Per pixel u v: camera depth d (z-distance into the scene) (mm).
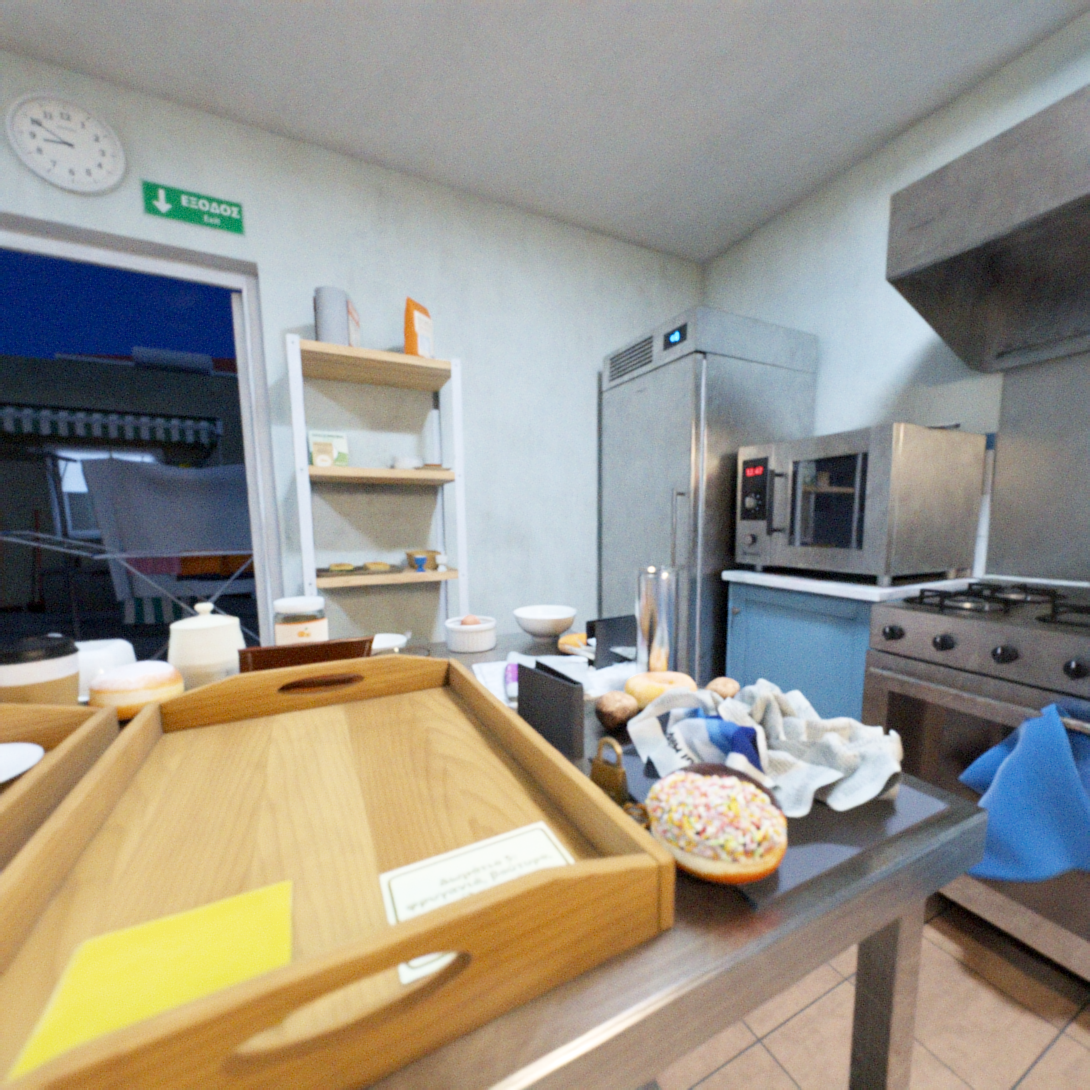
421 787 402
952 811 381
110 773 375
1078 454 1495
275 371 1936
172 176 1735
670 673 619
